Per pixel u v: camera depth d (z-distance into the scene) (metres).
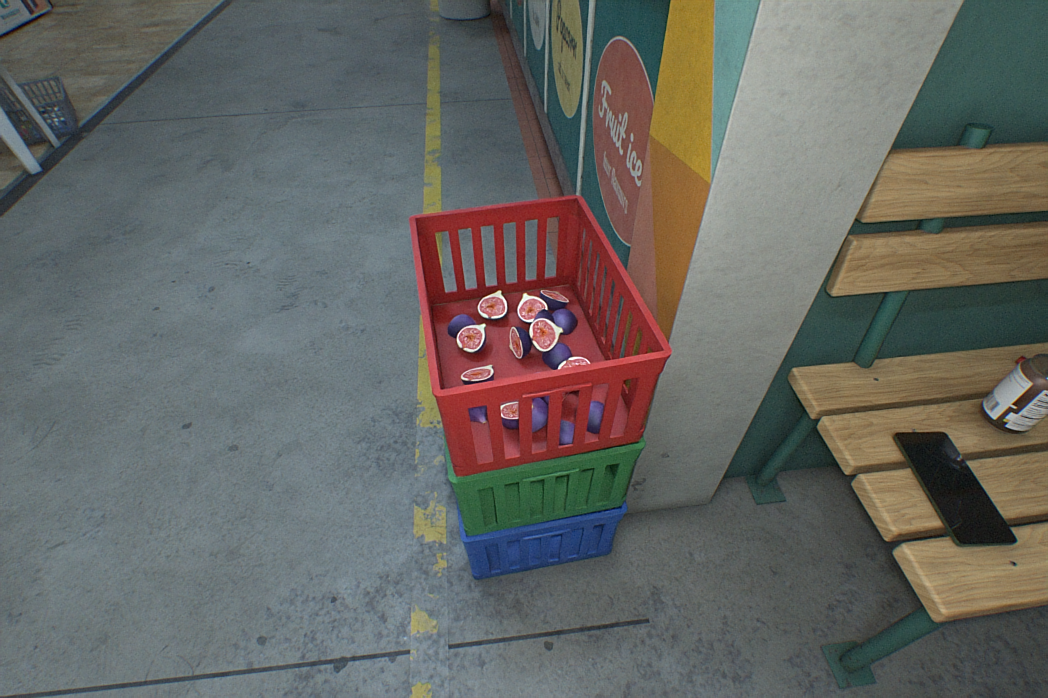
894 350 0.932
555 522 0.925
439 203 2.052
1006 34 0.550
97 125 2.617
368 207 2.037
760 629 0.983
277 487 1.198
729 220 0.614
